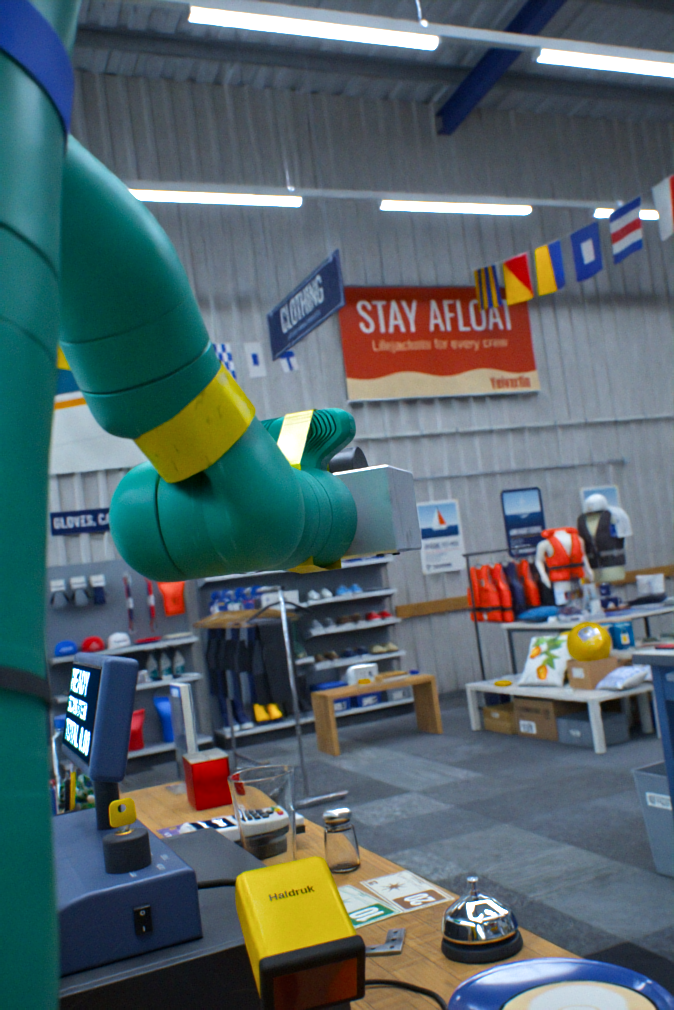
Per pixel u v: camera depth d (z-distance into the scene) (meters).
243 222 8.952
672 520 10.640
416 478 9.357
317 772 6.587
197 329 0.466
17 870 0.247
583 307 10.450
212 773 1.770
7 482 0.270
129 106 8.628
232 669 6.294
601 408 10.372
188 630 8.272
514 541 9.753
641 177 10.935
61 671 7.827
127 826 0.840
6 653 0.259
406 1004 0.871
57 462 8.000
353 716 8.456
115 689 0.908
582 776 5.487
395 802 5.452
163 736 7.921
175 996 0.760
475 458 9.714
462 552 9.498
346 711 8.399
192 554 0.503
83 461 8.084
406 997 0.885
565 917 3.440
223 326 8.788
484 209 8.541
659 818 3.703
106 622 8.010
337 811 1.285
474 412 9.727
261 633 5.842
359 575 8.972
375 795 5.686
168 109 8.761
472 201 8.491
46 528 0.294
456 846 4.462
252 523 0.488
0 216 0.286
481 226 9.996
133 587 8.128
